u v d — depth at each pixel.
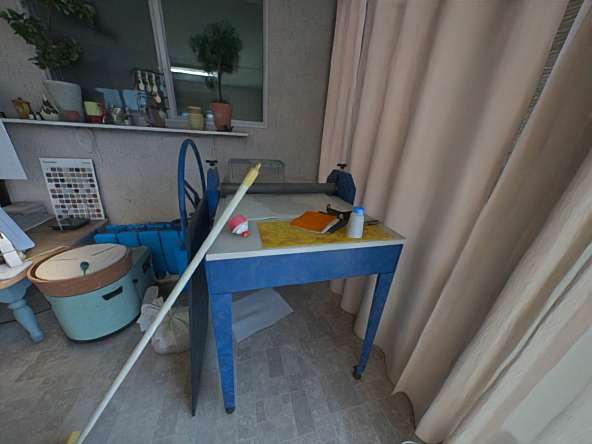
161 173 1.827
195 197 1.098
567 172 0.500
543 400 0.601
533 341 0.526
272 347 1.293
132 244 1.702
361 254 0.780
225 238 0.698
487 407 0.642
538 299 0.543
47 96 1.458
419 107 0.820
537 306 0.553
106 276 1.163
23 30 1.223
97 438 0.872
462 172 0.697
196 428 0.919
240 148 1.906
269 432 0.920
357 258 0.783
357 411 1.010
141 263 1.484
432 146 0.850
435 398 0.808
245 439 0.895
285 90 1.807
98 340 1.246
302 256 0.715
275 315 1.523
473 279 0.743
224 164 1.926
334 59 1.564
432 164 0.869
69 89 1.364
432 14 0.840
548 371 0.532
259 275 0.702
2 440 0.851
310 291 1.787
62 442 0.855
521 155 0.580
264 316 1.508
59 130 1.546
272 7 1.567
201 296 0.970
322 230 0.766
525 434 0.646
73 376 1.082
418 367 0.976
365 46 1.238
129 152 1.707
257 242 0.684
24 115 1.359
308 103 1.896
